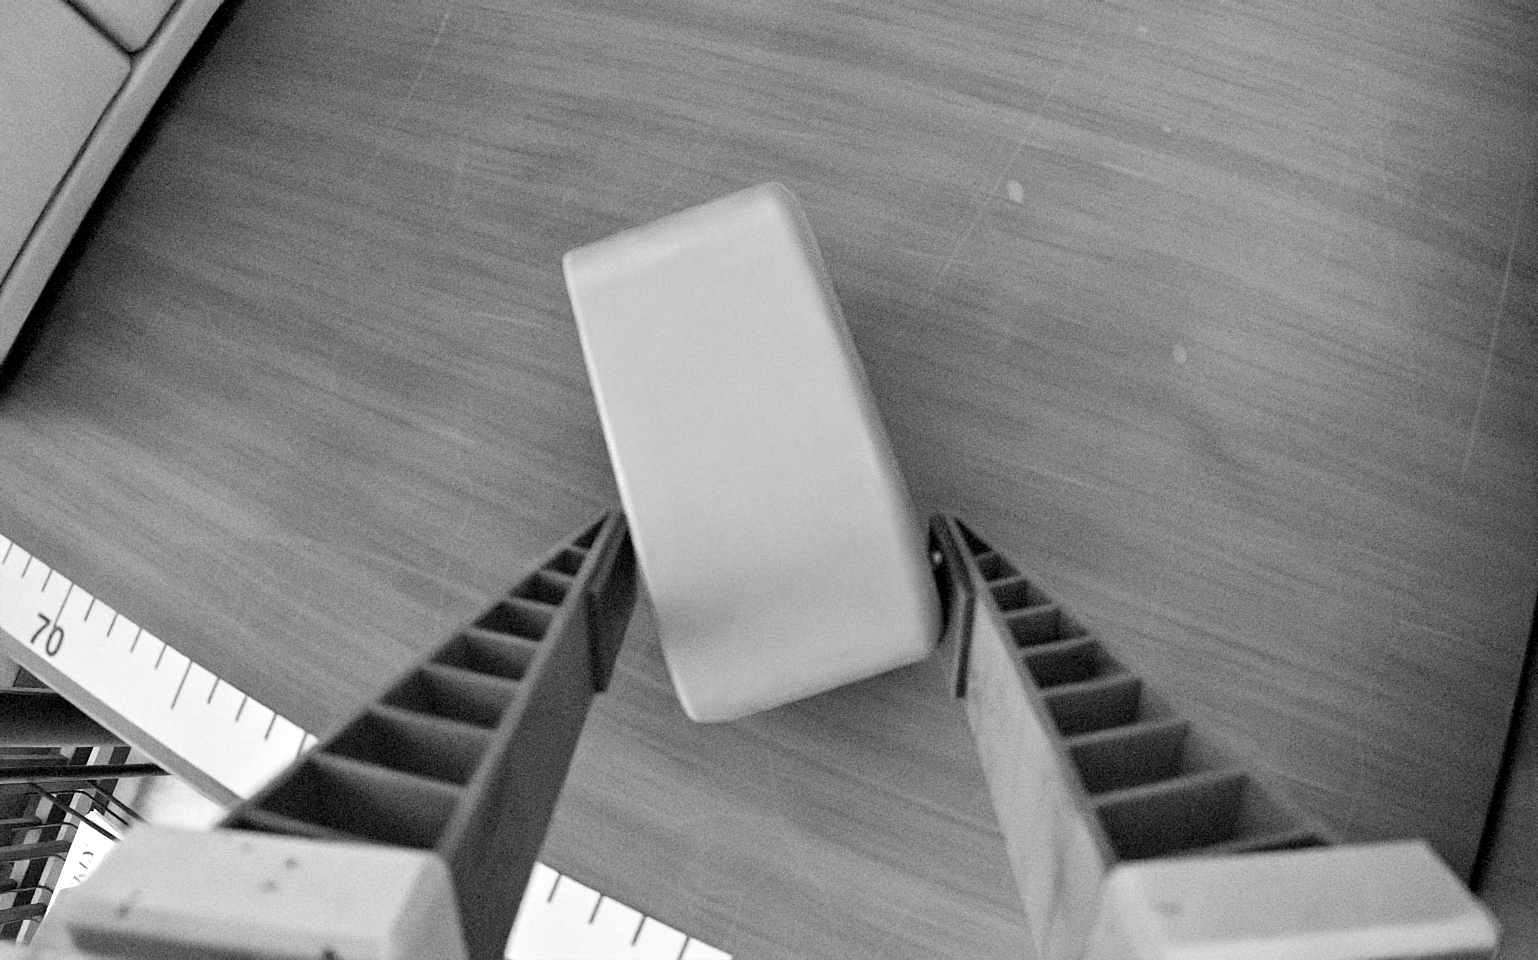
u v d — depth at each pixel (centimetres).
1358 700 16.8
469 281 22.3
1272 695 17.1
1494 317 18.4
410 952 5.8
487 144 23.4
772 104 22.4
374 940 5.8
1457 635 16.8
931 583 12.8
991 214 20.8
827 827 17.7
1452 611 16.9
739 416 13.1
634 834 18.2
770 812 17.9
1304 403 18.5
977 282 20.4
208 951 5.7
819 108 22.2
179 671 20.6
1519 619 16.6
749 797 18.1
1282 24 21.2
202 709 20.2
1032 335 19.8
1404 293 18.8
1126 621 17.9
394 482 21.1
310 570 20.8
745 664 12.9
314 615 20.5
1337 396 18.5
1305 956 5.6
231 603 20.9
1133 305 19.7
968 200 20.9
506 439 20.9
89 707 20.7
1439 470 17.7
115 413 23.0
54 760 98.0
